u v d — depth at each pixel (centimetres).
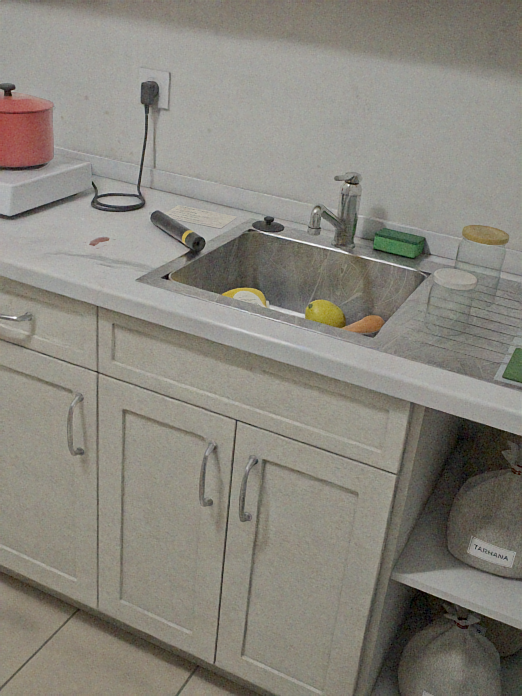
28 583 200.4
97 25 192.5
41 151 176.9
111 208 182.0
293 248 176.3
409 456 132.6
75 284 145.8
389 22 162.8
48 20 198.0
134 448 158.2
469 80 160.2
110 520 168.2
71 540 177.5
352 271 172.1
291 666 161.5
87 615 193.4
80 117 204.5
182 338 141.9
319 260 174.6
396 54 164.5
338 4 165.9
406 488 135.2
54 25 197.8
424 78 163.8
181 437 151.6
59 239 163.4
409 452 132.3
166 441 153.7
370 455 133.5
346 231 171.5
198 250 163.1
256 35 176.1
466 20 156.3
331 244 174.6
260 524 151.0
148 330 144.6
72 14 194.4
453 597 141.1
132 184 202.9
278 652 161.6
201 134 191.0
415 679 159.8
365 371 125.9
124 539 169.6
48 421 166.4
